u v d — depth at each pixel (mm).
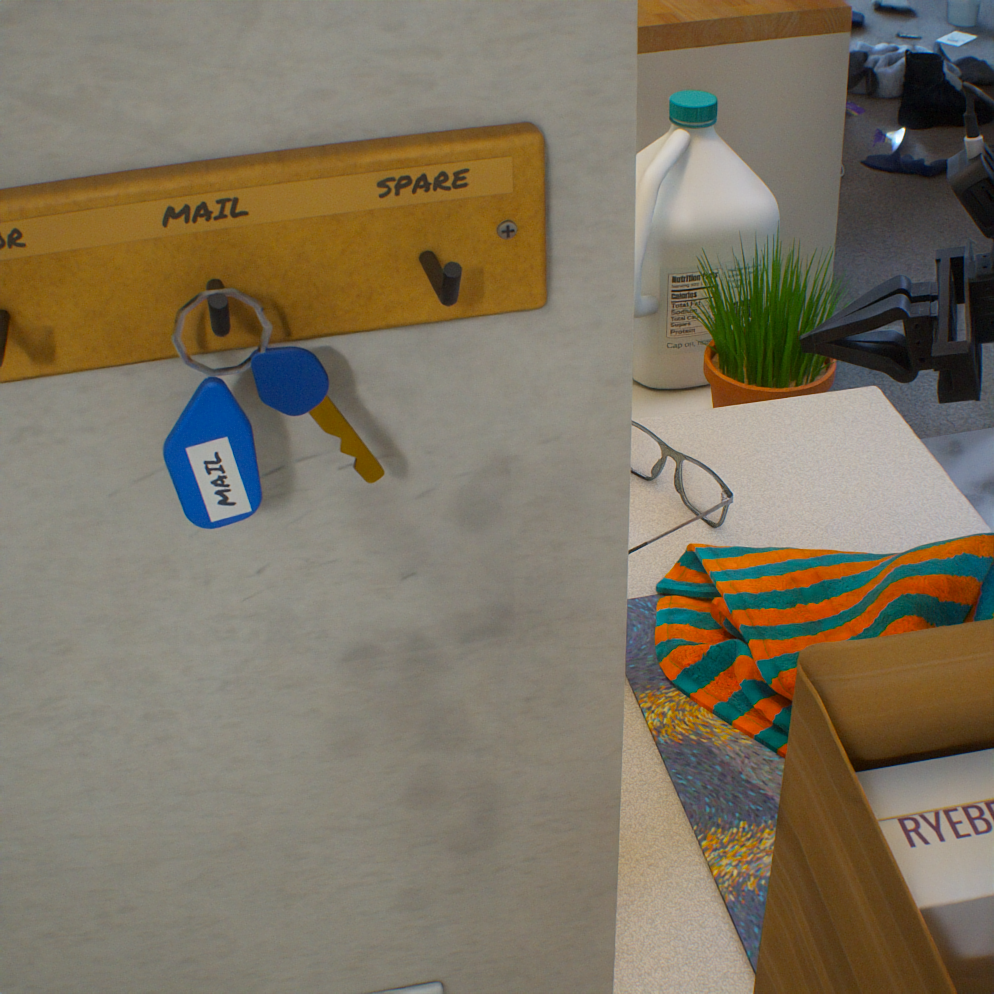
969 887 496
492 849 612
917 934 431
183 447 441
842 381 3066
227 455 445
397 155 431
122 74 415
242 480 451
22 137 418
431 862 609
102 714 535
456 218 445
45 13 400
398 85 433
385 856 602
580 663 567
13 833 557
